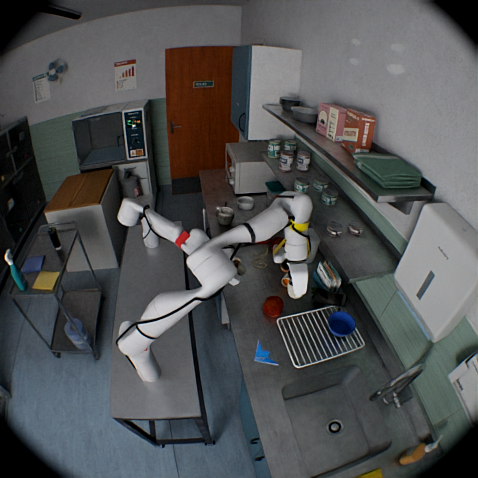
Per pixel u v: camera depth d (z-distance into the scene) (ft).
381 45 2.609
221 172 8.033
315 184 4.471
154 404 2.914
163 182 12.911
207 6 8.290
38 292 4.385
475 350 1.766
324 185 4.402
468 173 1.891
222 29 9.106
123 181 9.591
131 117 8.884
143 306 4.223
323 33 3.856
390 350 3.187
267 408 2.891
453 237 1.838
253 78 5.083
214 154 12.115
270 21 6.081
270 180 6.877
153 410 2.841
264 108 5.187
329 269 4.408
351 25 3.034
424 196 2.416
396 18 2.114
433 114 2.183
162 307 2.300
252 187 6.895
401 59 2.367
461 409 1.720
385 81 2.800
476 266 1.568
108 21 7.642
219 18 8.752
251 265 4.972
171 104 10.296
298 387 3.351
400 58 2.377
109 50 8.524
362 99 3.398
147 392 3.043
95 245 8.133
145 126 9.449
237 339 3.738
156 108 10.711
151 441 3.776
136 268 4.909
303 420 3.244
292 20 4.839
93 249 8.202
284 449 2.419
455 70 1.647
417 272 2.337
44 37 6.949
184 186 12.714
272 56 4.836
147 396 2.995
